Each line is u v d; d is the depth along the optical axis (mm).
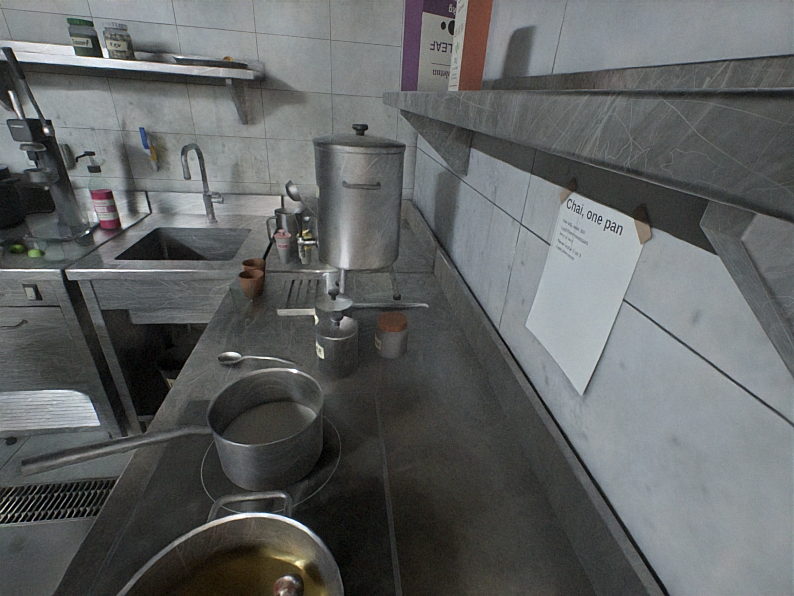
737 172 113
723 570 371
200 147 1756
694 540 401
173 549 448
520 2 778
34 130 1350
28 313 1332
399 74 1735
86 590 479
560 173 641
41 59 1340
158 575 441
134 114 1662
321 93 1726
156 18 1524
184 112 1684
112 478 1544
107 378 1595
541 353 710
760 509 337
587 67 568
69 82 1579
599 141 174
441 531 574
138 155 1736
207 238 1713
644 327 465
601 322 538
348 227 981
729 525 364
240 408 685
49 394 1512
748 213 149
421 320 1114
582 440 589
